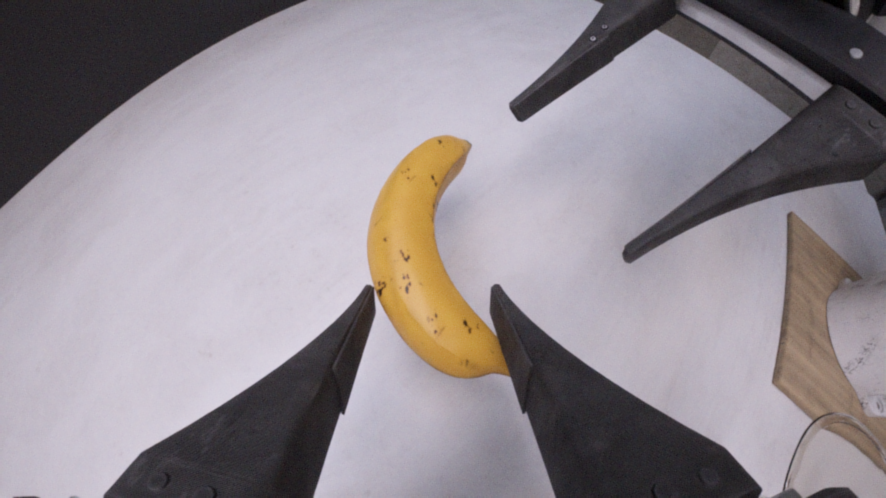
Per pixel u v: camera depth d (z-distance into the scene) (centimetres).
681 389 21.2
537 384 8.4
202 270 25.4
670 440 5.2
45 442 15.5
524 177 31.4
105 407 18.2
